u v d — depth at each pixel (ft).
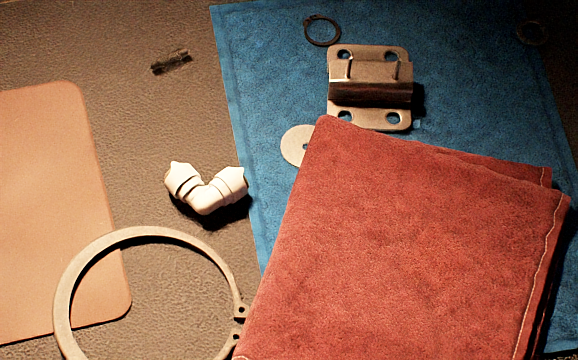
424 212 3.383
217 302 3.304
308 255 3.289
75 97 3.557
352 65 3.554
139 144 3.505
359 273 3.293
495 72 3.657
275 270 3.266
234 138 3.524
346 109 3.561
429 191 3.412
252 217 3.407
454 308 3.261
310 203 3.369
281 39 3.672
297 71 3.625
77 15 3.690
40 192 3.416
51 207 3.398
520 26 3.717
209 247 3.355
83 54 3.630
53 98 3.552
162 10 3.712
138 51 3.644
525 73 3.660
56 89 3.565
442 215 3.381
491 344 3.220
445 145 3.538
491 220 3.382
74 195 3.417
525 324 3.251
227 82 3.596
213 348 3.246
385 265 3.307
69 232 3.367
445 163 3.443
